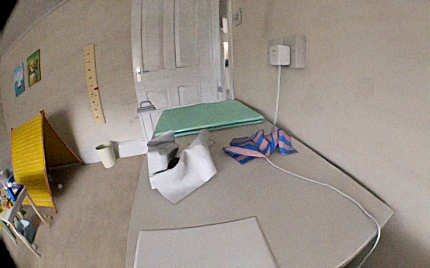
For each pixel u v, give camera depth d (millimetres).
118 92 1487
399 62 153
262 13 479
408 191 162
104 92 1409
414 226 137
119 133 1657
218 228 192
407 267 117
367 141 245
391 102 186
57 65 943
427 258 83
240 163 333
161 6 1139
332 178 274
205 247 164
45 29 575
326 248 151
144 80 1380
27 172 559
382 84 195
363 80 230
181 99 1611
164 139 296
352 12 197
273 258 149
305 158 343
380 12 147
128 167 1566
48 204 657
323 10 256
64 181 1133
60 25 728
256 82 645
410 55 131
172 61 1417
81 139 1439
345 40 238
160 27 1234
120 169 1518
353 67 242
